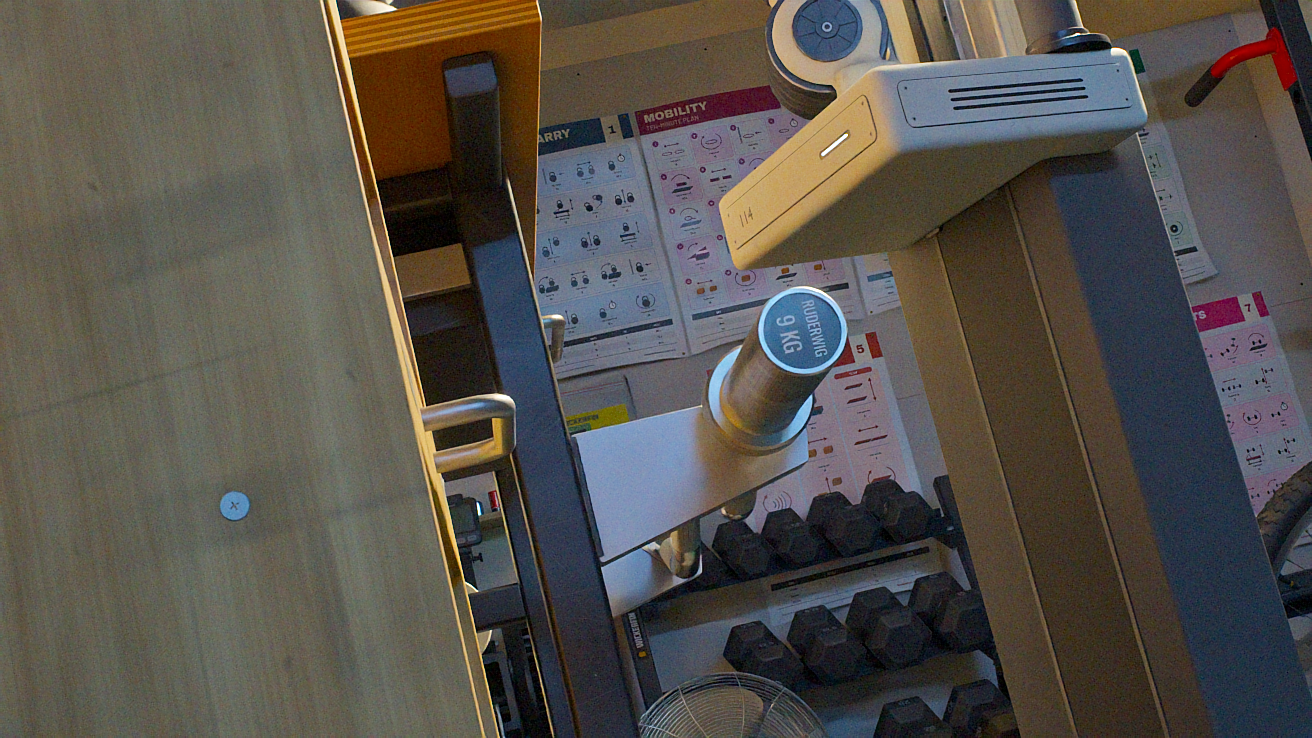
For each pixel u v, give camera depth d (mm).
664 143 5274
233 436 472
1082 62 1600
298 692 459
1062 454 1679
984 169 1622
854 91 1539
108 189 483
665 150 5269
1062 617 1714
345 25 1000
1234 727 1554
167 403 472
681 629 4985
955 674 5015
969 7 1722
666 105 5295
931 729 4349
